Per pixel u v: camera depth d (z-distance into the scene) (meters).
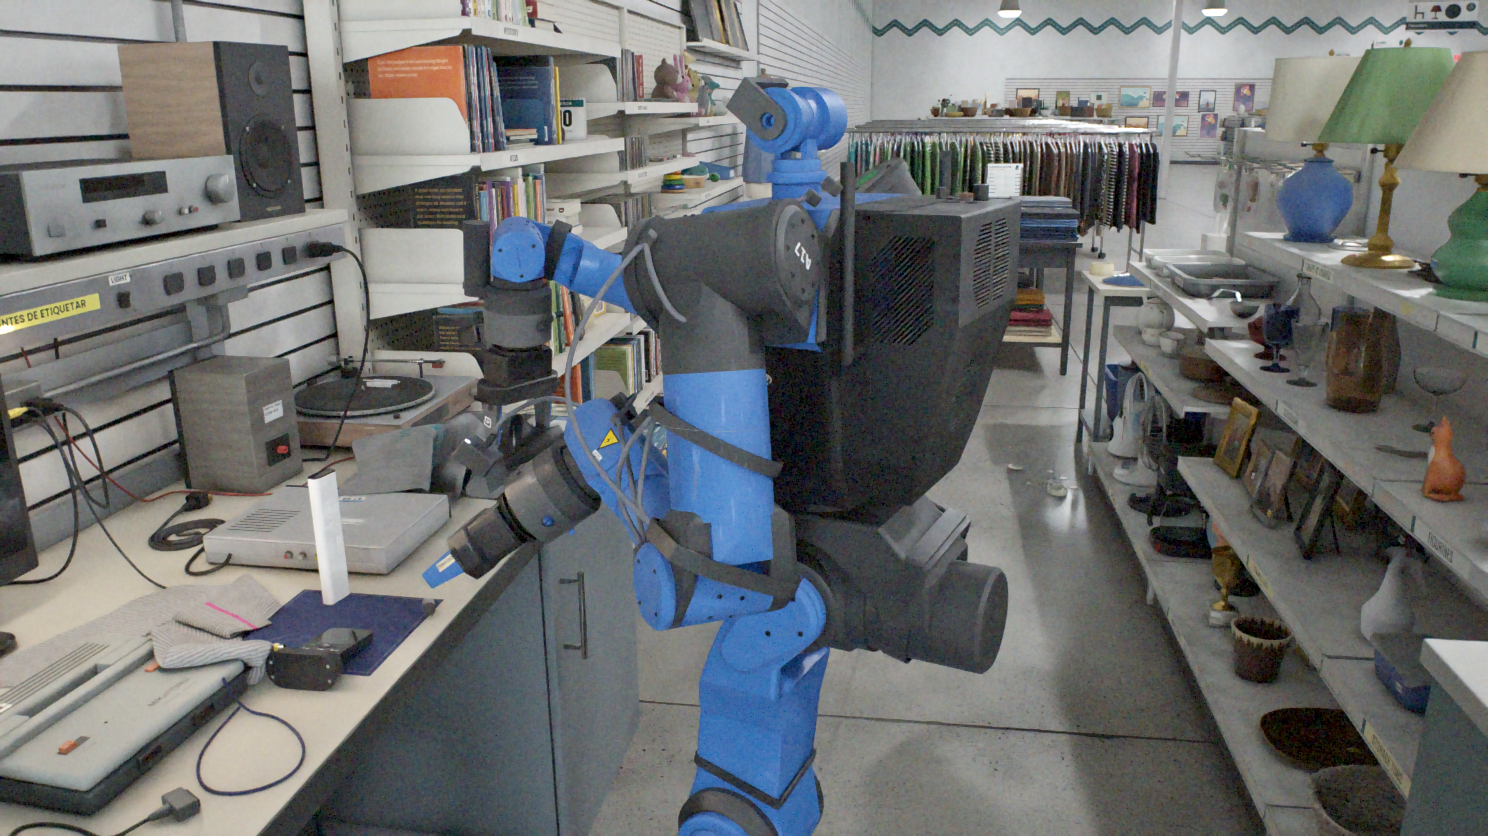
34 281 1.188
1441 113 1.856
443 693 1.939
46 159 1.592
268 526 1.549
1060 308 8.155
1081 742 2.595
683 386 0.899
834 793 2.412
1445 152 1.827
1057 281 9.406
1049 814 2.330
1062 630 3.154
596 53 3.079
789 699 1.234
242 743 1.095
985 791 2.413
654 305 0.921
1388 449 2.065
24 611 1.385
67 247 1.260
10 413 1.351
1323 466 2.494
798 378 1.029
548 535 1.167
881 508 1.144
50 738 1.023
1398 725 1.779
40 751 1.001
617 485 0.970
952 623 1.090
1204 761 2.510
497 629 1.884
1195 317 3.176
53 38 1.609
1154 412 3.547
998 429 5.120
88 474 1.703
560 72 3.426
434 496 1.667
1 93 1.503
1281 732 2.351
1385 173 2.303
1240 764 2.280
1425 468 1.955
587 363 3.234
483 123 2.390
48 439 1.618
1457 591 2.263
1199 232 13.024
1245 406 2.975
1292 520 2.657
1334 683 1.946
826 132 1.094
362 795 2.032
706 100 4.961
